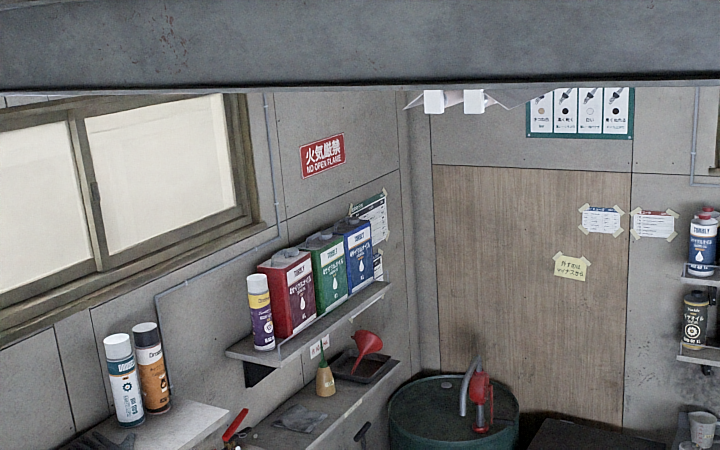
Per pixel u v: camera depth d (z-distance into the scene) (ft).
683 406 9.880
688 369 9.699
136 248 6.676
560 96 9.503
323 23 3.084
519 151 10.010
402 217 10.863
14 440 5.586
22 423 5.632
